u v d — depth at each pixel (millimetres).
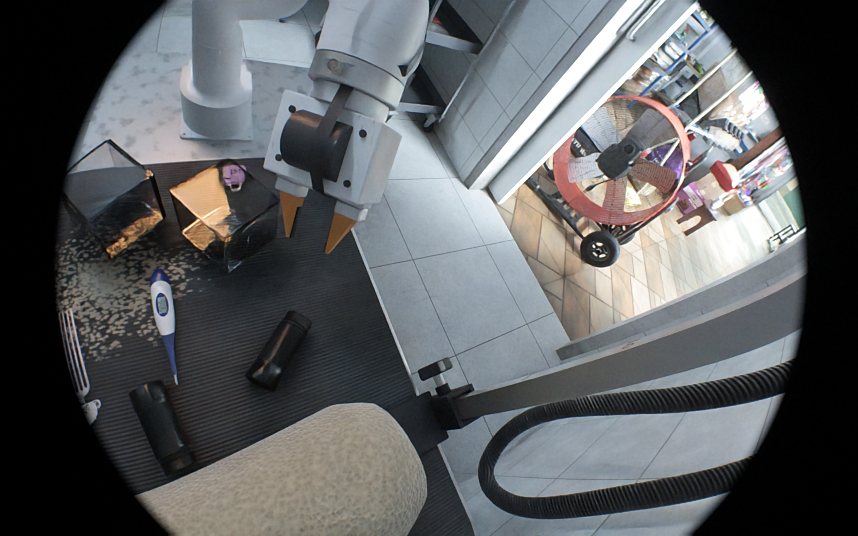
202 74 472
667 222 2704
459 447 1001
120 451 235
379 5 214
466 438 1025
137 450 244
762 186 3750
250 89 561
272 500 188
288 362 323
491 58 1347
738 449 404
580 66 1102
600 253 1722
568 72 1110
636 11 928
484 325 1274
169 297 309
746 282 790
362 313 409
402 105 1452
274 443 229
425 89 1664
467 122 1539
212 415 289
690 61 4336
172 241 345
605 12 942
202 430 279
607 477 559
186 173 389
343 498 202
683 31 3951
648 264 2150
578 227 1941
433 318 1186
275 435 245
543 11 1105
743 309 137
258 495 188
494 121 1407
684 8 834
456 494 353
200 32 414
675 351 167
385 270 1192
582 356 1264
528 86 1234
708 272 2660
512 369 1234
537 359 1311
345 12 216
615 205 1739
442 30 1323
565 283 1626
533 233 1705
